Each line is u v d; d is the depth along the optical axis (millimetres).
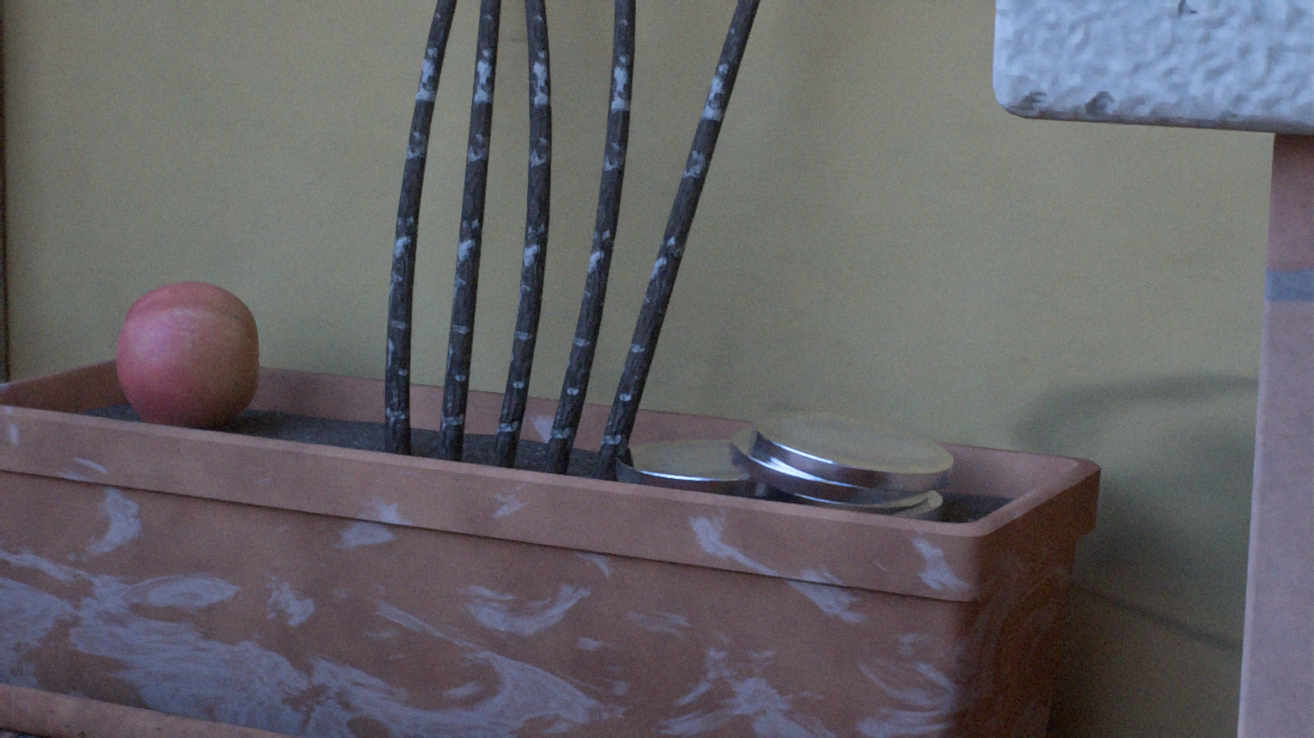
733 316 1513
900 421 1478
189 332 1481
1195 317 1398
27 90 1706
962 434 1463
